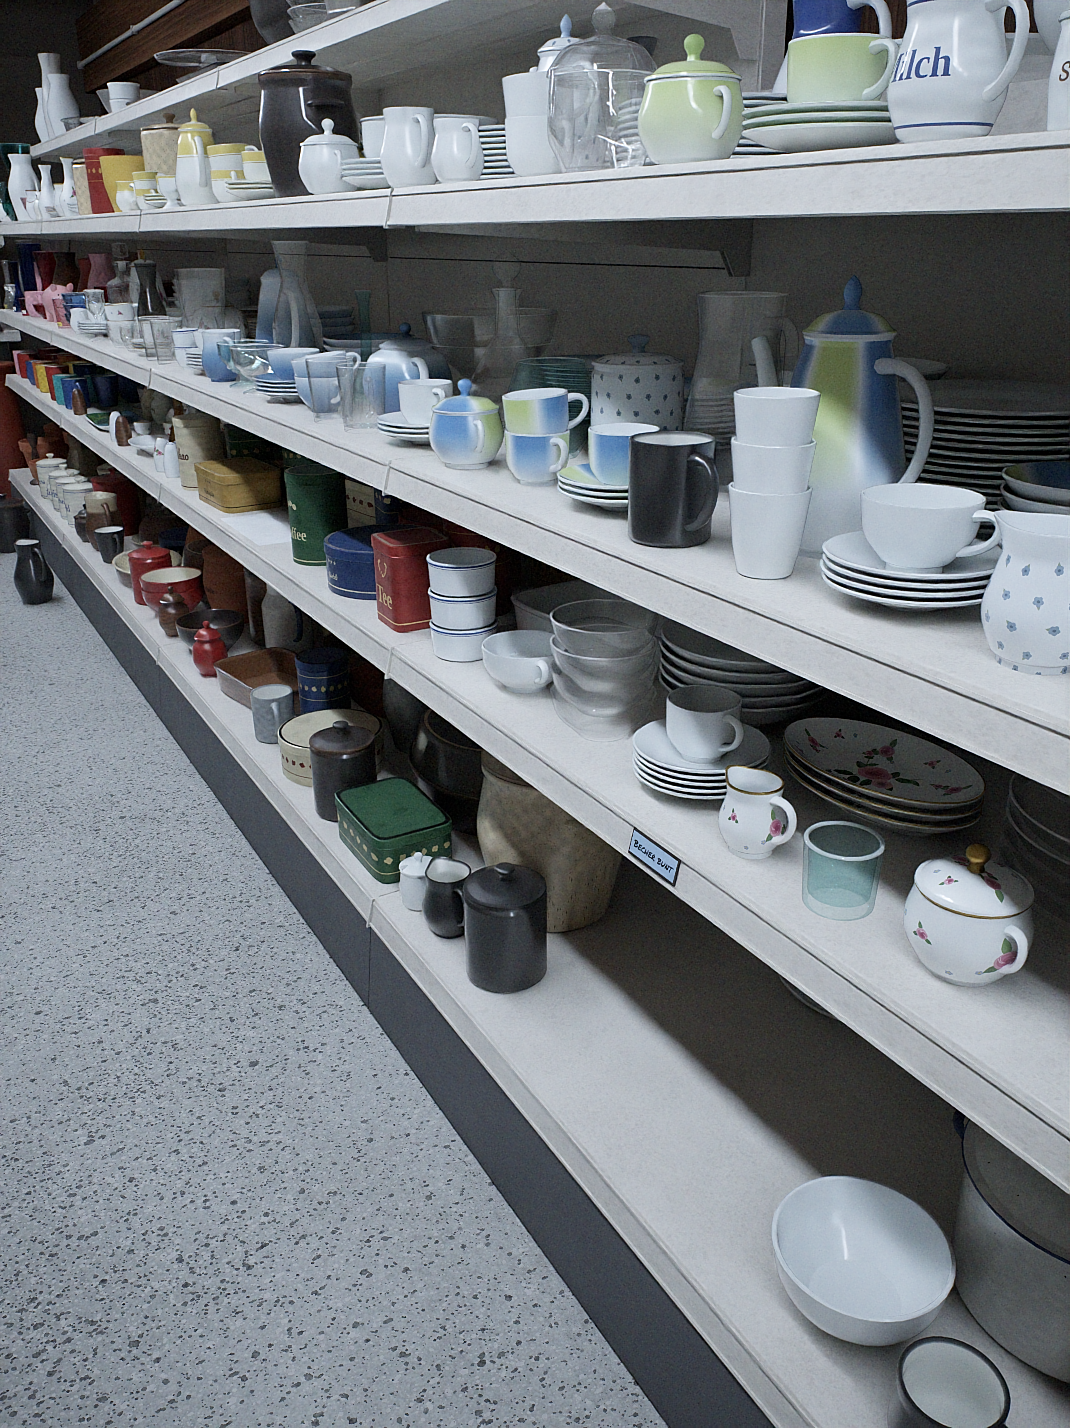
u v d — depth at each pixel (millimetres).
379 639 1630
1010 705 722
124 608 3086
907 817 1046
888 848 1060
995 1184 1004
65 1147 1524
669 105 977
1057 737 695
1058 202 641
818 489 989
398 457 1514
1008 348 1334
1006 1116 772
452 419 1399
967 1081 799
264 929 1999
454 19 1758
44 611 3705
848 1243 1096
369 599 1790
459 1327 1269
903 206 732
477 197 1208
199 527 2390
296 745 2045
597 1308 1255
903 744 1159
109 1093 1619
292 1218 1411
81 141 3776
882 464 983
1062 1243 947
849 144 867
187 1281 1327
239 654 2541
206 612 2779
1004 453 1054
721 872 1023
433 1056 1576
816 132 851
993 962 835
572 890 1582
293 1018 1771
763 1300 1066
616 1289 1215
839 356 965
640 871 1782
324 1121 1565
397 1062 1675
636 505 1067
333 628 1773
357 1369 1223
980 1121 787
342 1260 1353
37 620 3618
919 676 782
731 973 1535
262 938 1973
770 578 968
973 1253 1030
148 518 3646
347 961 1841
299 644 2632
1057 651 741
